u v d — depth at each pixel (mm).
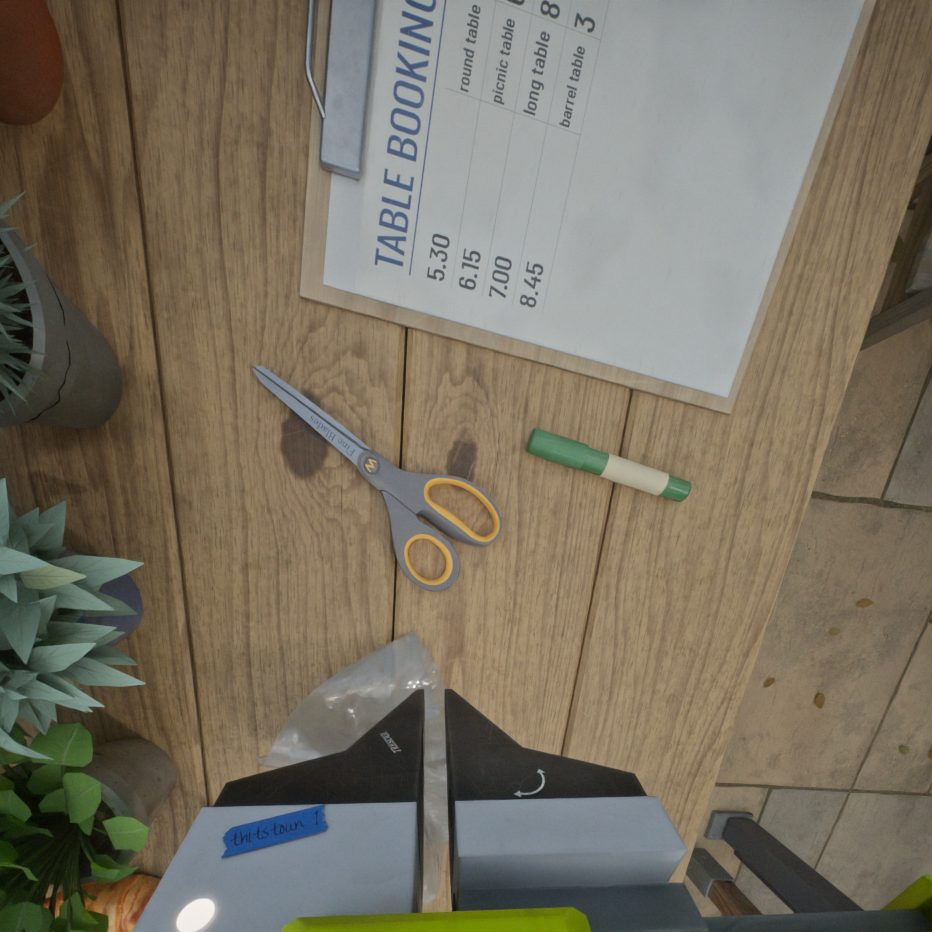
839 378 308
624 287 278
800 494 333
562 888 70
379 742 95
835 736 1351
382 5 230
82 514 305
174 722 361
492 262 269
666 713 389
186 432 293
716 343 292
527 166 255
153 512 308
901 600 1212
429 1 231
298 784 79
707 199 266
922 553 1171
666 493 315
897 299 814
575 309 280
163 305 269
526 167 255
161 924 55
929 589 1207
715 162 260
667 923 66
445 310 276
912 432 1068
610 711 384
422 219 260
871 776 1412
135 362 278
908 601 1215
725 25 241
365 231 260
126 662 273
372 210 257
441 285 271
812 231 278
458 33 235
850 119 261
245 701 359
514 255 269
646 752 401
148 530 311
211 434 294
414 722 106
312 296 270
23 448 290
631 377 296
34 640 203
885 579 1189
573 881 70
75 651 213
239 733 368
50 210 252
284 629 341
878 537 1149
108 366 264
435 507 306
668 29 240
